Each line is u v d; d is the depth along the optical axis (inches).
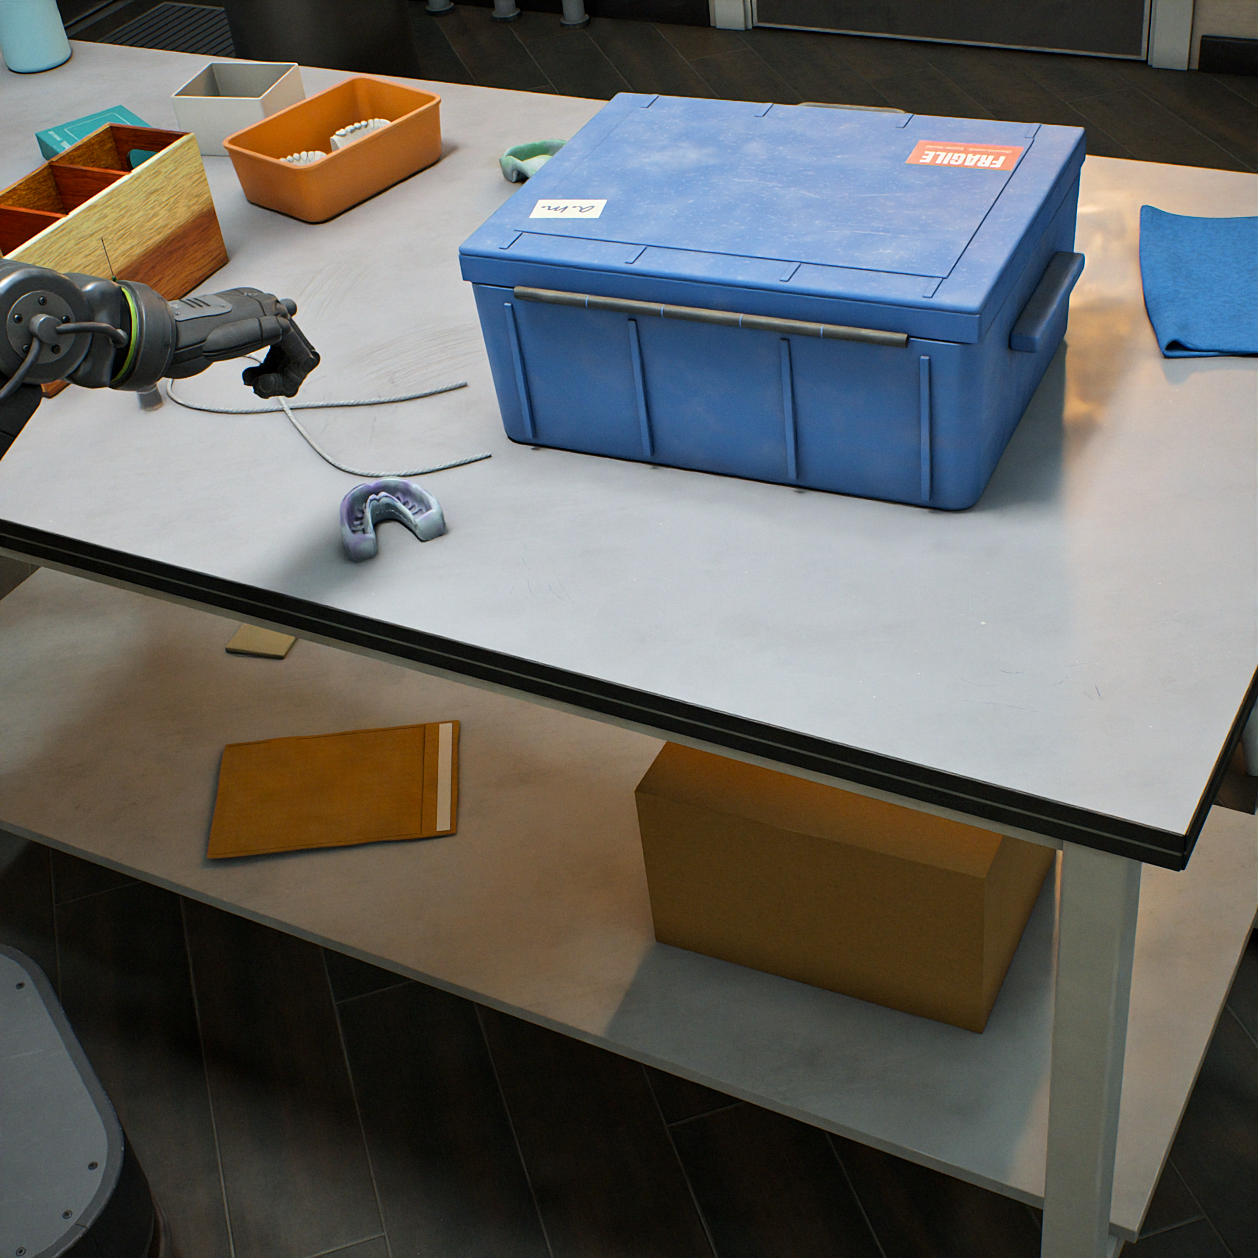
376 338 60.69
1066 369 54.66
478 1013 81.60
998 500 49.94
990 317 46.47
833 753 43.42
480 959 70.69
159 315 43.52
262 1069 80.49
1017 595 46.70
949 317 45.82
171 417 58.16
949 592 47.09
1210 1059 75.56
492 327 52.20
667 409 51.47
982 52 157.49
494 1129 76.71
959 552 48.34
